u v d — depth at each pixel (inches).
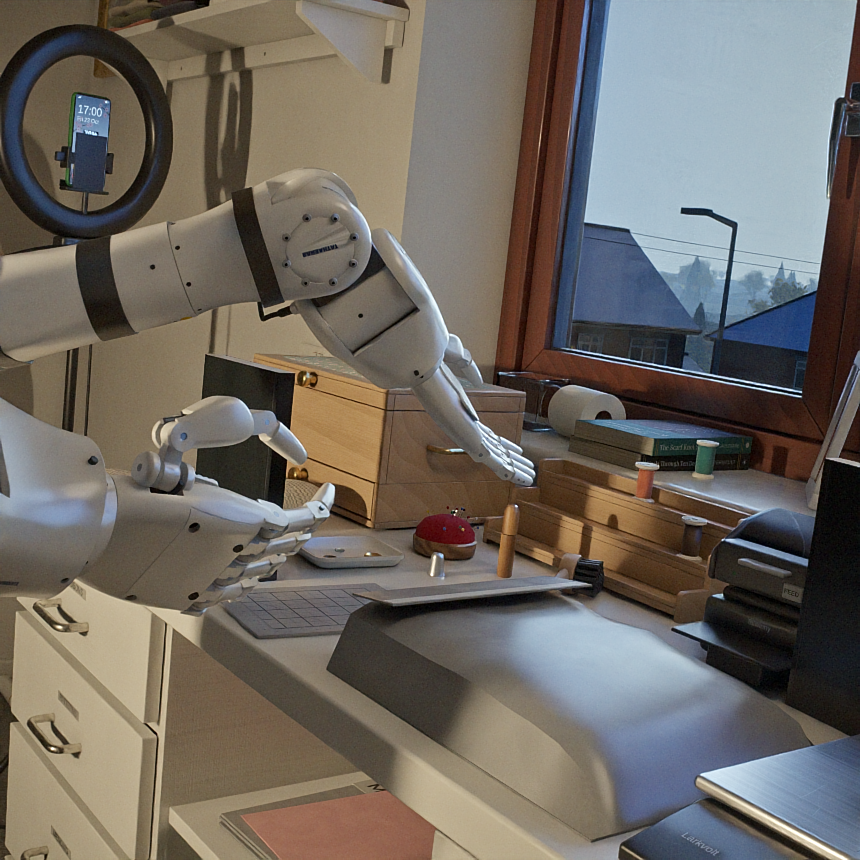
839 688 36.75
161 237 36.32
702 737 31.21
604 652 34.87
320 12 70.42
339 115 79.31
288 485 55.62
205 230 36.32
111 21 94.31
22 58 70.80
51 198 74.14
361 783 52.36
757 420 62.20
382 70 75.13
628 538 52.28
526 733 30.46
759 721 32.76
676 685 33.47
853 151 57.48
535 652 34.22
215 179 94.54
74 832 55.17
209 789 50.32
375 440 56.64
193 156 97.96
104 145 76.40
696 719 31.88
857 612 36.22
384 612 37.08
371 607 37.58
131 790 49.43
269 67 87.38
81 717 54.32
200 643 42.14
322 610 43.09
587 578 48.54
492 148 76.16
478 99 74.85
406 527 58.58
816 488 51.27
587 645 35.50
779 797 27.04
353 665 36.47
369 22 72.46
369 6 70.94
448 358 44.07
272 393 45.49
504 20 74.94
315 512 25.69
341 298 37.87
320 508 25.90
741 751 31.73
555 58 75.17
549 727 30.24
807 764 29.16
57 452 21.11
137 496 22.10
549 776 29.37
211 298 36.86
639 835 26.50
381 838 47.43
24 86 71.03
